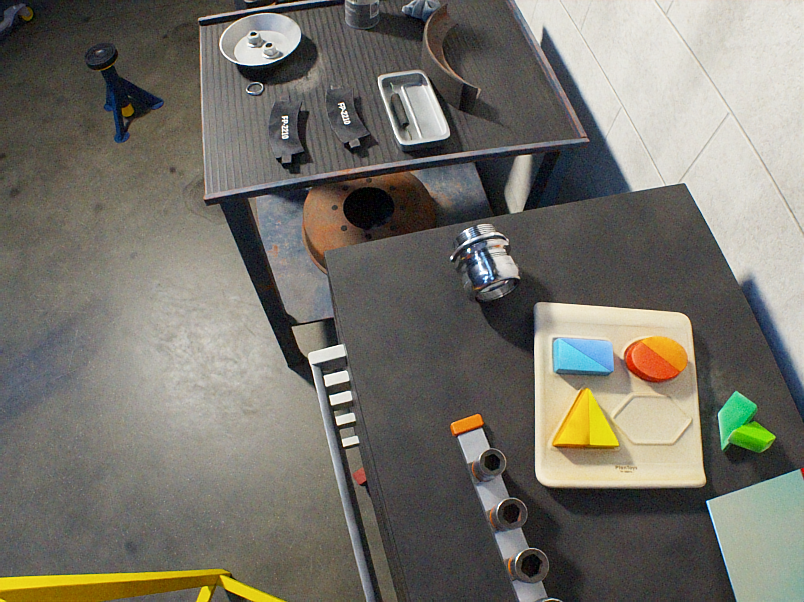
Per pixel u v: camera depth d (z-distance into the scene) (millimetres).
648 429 520
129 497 1392
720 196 756
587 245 617
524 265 601
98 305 1615
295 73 963
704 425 536
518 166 1522
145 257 1691
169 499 1399
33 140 1874
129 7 2204
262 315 1631
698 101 755
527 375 550
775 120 619
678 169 842
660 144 874
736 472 516
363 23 1007
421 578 467
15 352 1536
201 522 1380
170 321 1607
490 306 579
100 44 1677
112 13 2185
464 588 465
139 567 1319
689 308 591
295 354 1493
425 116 927
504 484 499
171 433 1472
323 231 1323
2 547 1306
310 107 929
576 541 485
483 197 1500
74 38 2114
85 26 2147
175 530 1367
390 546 666
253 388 1539
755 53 623
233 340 1594
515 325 572
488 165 1770
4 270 1647
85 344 1561
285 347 1434
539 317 553
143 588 799
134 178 1815
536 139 924
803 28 545
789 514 487
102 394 1503
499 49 1017
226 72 958
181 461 1443
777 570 465
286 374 1561
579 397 524
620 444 512
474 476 497
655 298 594
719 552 483
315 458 1470
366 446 653
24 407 1469
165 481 1417
